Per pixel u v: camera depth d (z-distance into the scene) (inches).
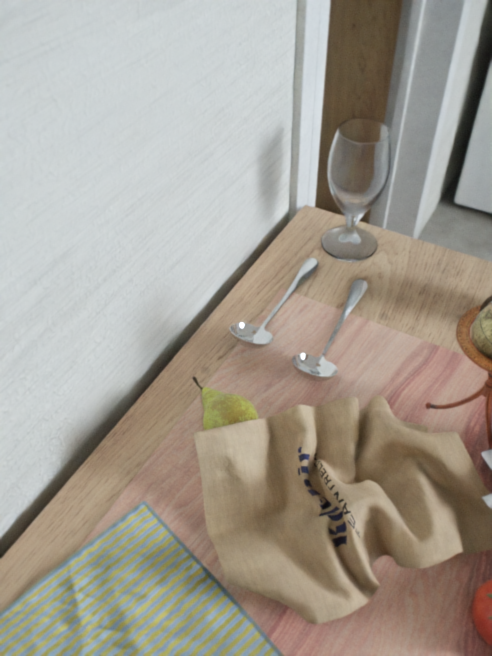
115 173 22.38
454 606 21.59
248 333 30.45
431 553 21.36
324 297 32.54
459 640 20.83
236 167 30.43
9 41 16.55
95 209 22.10
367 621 21.27
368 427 25.88
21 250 19.61
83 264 22.59
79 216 21.47
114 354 26.60
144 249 25.79
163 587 22.10
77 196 21.03
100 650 20.71
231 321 31.41
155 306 28.24
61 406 24.51
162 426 27.06
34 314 21.21
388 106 67.88
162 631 21.09
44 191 19.59
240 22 26.17
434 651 20.61
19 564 22.93
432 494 23.14
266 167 33.49
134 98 21.85
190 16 23.03
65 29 18.07
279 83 31.34
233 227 32.50
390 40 67.55
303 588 20.70
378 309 31.88
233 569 21.34
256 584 20.92
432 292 32.71
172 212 26.70
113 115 21.20
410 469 23.98
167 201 26.05
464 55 68.54
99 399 26.81
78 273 22.52
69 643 20.87
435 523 21.90
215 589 22.03
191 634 21.01
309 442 24.35
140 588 22.09
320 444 25.54
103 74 20.08
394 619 21.31
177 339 31.34
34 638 20.99
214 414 24.73
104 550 23.06
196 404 27.68
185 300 30.62
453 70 63.66
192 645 20.77
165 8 21.64
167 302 29.09
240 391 28.16
